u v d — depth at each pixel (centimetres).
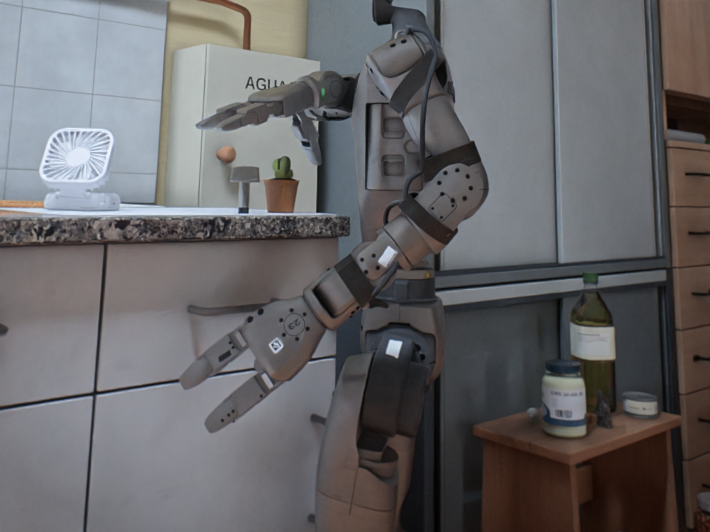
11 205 111.6
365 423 98.0
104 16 158.1
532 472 142.6
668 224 217.9
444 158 97.2
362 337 110.0
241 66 162.3
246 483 102.0
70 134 112.5
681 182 221.4
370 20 173.9
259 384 91.9
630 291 199.9
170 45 168.2
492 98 175.9
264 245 108.3
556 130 188.6
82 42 154.5
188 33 171.5
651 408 158.7
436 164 97.1
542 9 192.7
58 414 87.7
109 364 92.2
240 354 94.8
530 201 180.4
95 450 89.9
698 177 228.4
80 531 87.8
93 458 89.7
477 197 95.4
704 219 227.7
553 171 187.7
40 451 86.0
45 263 88.8
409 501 147.7
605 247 194.9
